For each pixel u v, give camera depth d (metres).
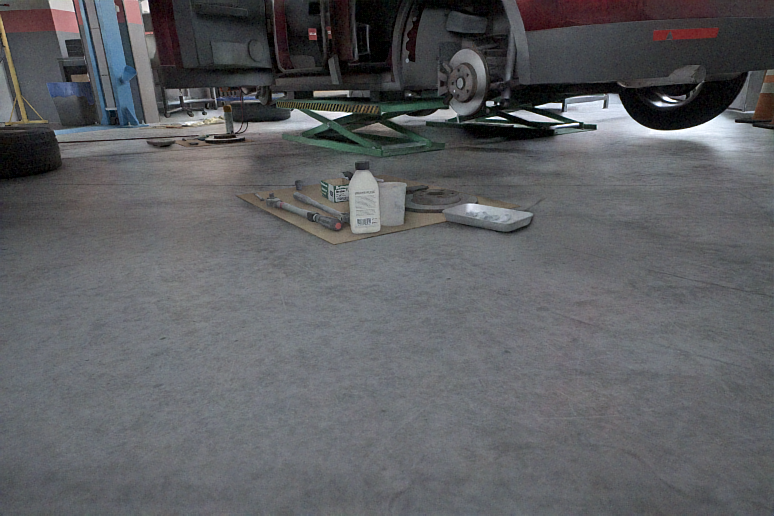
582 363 0.819
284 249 1.432
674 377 0.774
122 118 5.833
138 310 1.079
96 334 0.983
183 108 7.543
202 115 7.703
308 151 3.397
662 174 2.205
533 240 1.422
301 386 0.787
